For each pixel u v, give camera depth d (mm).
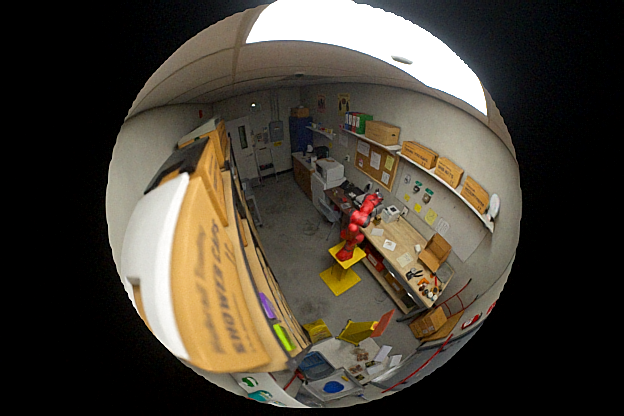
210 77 503
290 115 3935
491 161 579
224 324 173
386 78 972
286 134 4244
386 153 2043
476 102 233
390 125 1696
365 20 96
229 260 413
